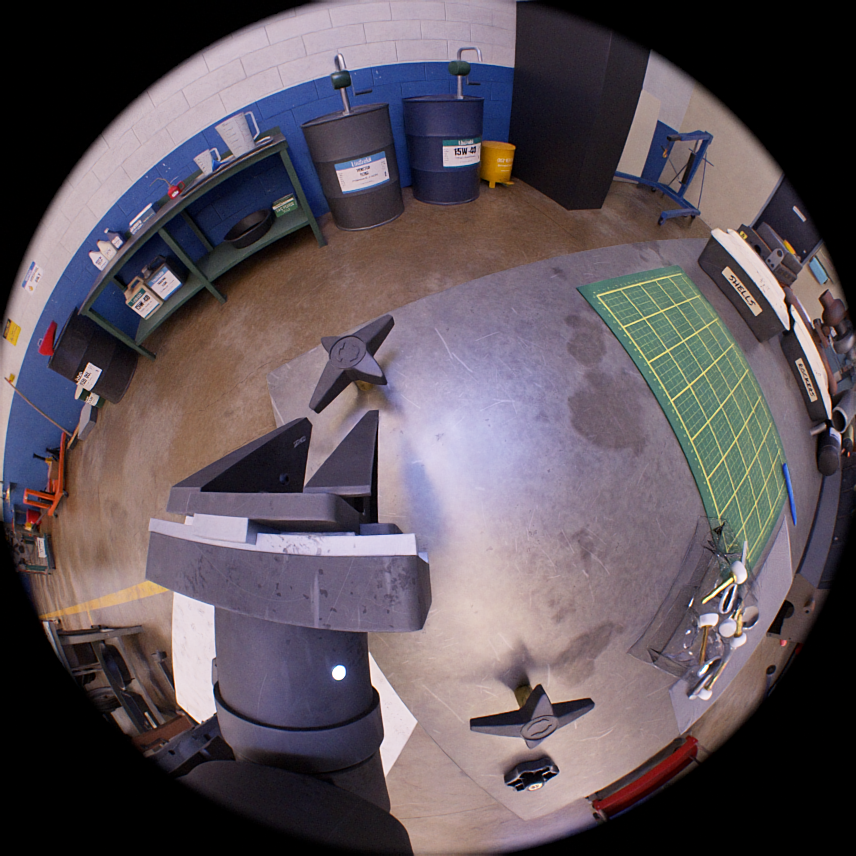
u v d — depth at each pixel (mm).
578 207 1579
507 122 1329
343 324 1300
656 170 1885
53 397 907
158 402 1284
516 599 175
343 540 58
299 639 51
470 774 106
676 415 206
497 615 172
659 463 196
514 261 1382
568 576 176
